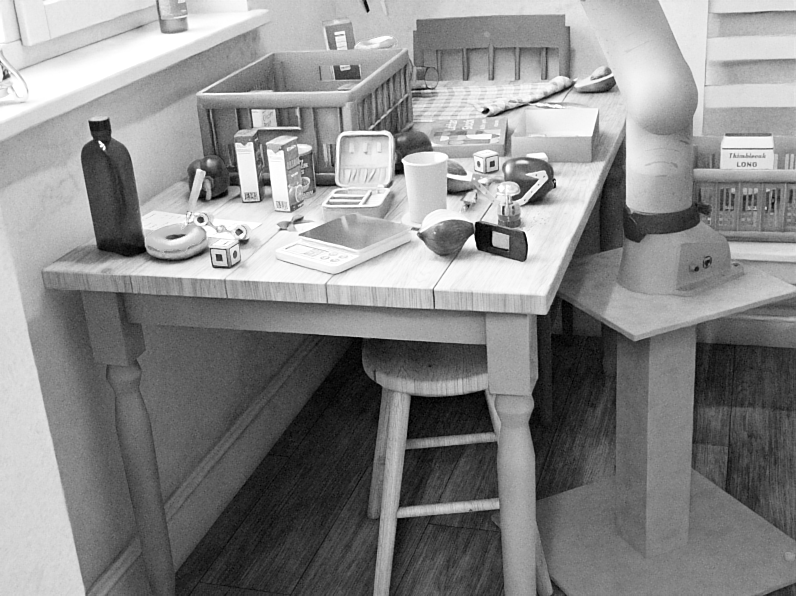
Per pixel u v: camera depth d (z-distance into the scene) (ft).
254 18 7.826
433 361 6.542
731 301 6.120
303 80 7.736
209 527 7.728
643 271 6.289
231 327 5.688
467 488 7.967
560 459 8.234
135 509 6.323
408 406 6.501
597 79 8.270
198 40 7.062
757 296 6.156
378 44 7.859
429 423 8.879
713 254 6.355
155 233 5.670
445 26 9.209
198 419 7.615
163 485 7.195
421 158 5.843
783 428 8.402
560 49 8.990
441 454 8.426
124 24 7.509
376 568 6.738
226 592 7.068
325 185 6.633
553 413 8.878
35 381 2.353
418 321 5.352
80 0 6.882
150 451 6.201
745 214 7.798
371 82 6.665
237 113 6.583
